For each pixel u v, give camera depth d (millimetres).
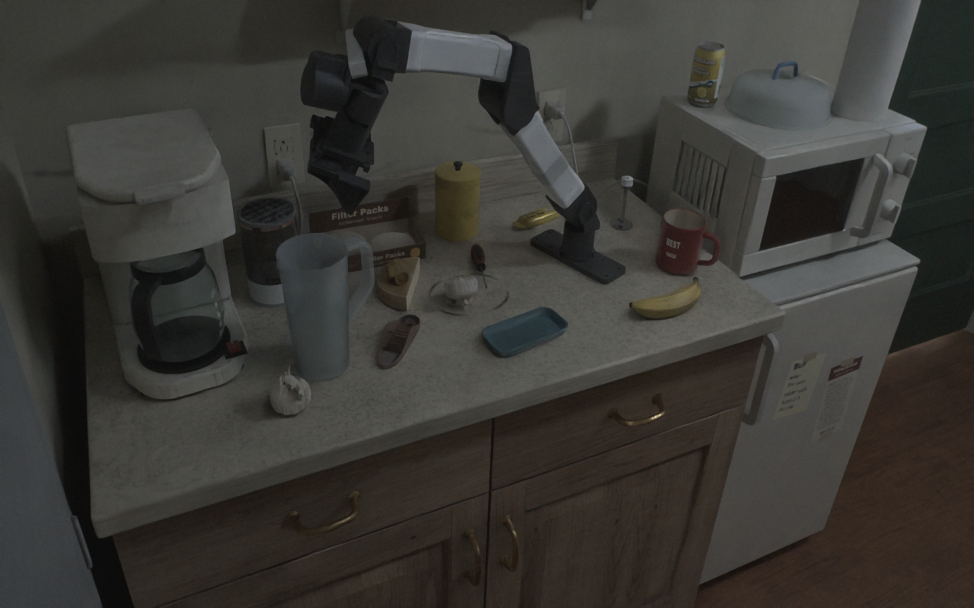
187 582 1117
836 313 1656
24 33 1214
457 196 1512
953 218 2631
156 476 1025
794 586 2045
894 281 1696
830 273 1645
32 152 1299
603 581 1618
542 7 1586
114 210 979
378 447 1121
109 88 1304
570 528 1475
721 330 1352
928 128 2348
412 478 1220
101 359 1217
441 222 1554
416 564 1329
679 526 1653
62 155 1321
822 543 2164
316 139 1172
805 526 2073
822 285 1604
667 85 1823
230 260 1471
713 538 1886
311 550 1197
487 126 1662
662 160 1740
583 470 1405
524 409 1258
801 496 1982
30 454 482
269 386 1181
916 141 1624
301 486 1126
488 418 1194
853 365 1787
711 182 1603
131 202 984
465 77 1585
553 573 1523
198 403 1144
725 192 1569
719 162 1569
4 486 406
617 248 1568
